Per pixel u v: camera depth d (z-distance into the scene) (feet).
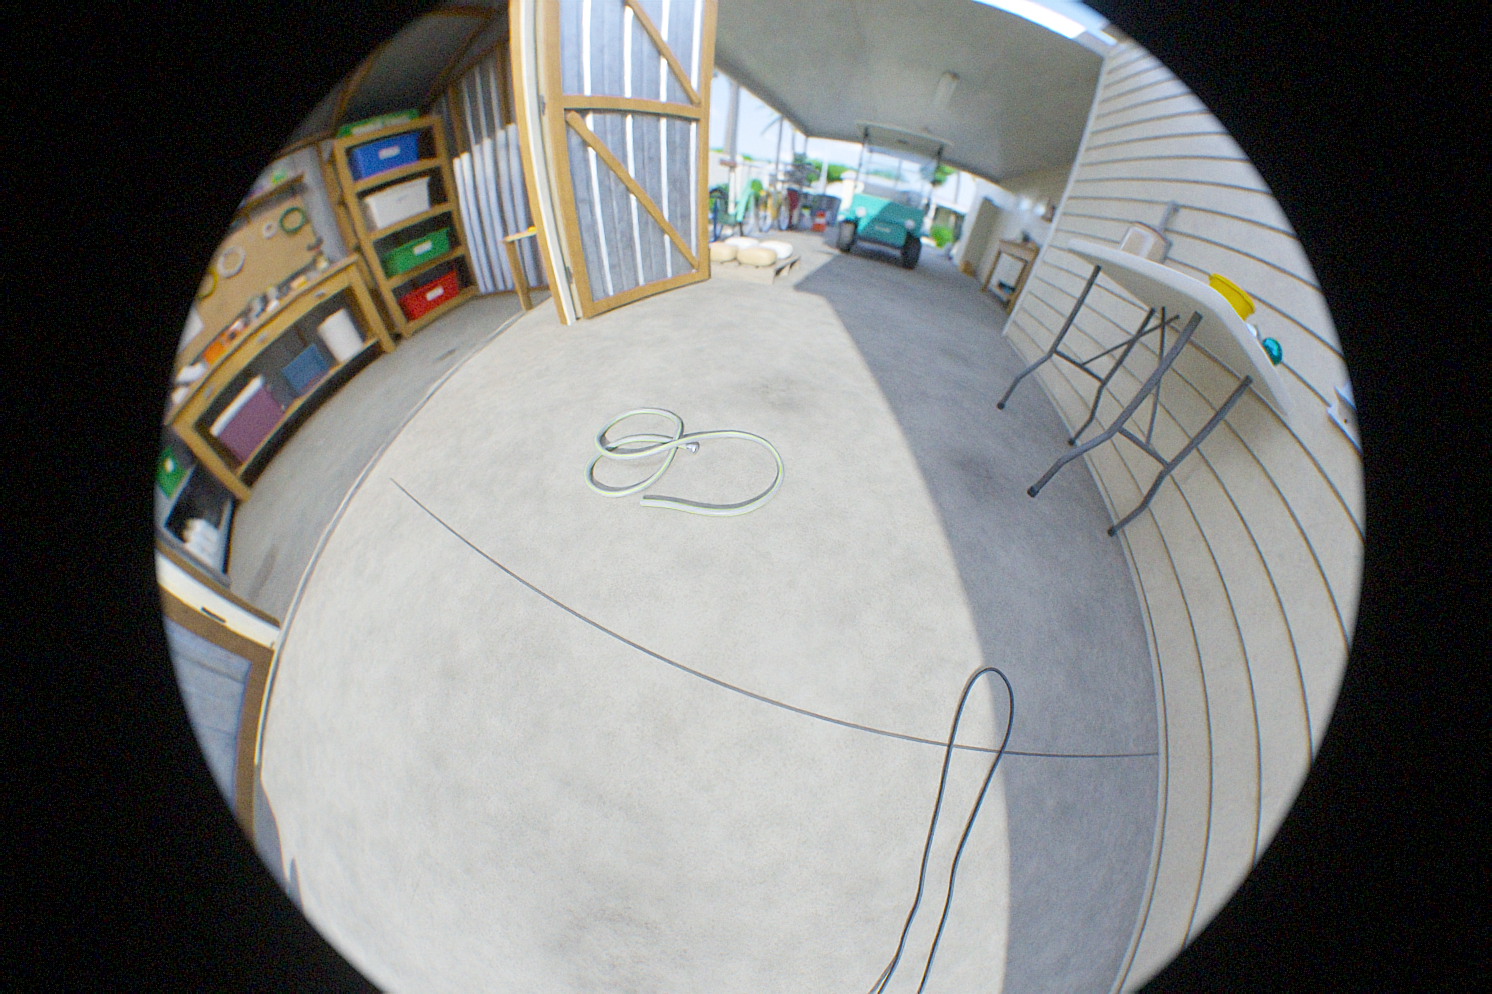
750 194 9.069
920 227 8.060
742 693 1.448
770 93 7.152
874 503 2.243
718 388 2.965
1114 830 0.708
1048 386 4.132
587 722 1.267
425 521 1.804
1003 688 1.464
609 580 1.741
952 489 2.413
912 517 2.195
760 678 1.501
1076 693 1.390
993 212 12.068
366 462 2.128
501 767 1.024
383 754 0.796
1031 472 2.718
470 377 3.133
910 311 5.590
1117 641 1.595
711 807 1.102
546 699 1.295
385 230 2.554
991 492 2.449
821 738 1.333
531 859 0.770
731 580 1.815
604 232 3.306
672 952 0.594
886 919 0.724
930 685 1.497
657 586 1.752
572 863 0.815
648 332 3.766
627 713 1.327
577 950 0.496
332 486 1.860
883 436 2.727
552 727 1.216
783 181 11.387
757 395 2.933
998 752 1.234
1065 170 4.825
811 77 5.270
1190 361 1.250
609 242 3.485
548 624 1.535
